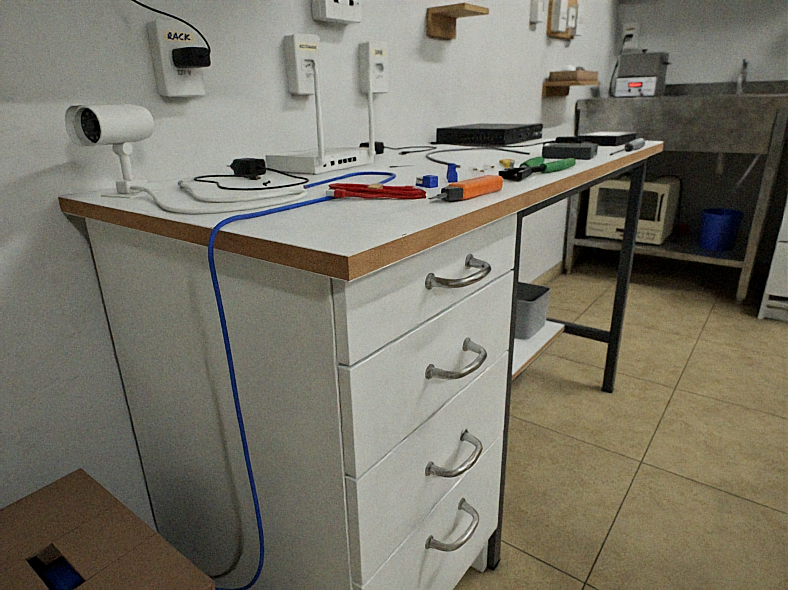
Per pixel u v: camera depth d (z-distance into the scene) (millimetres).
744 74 2399
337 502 619
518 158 1126
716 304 2349
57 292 830
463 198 681
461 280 615
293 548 719
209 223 595
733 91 2527
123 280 794
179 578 641
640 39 2710
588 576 1044
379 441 610
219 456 773
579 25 2211
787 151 2482
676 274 2744
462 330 726
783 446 1408
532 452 1409
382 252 499
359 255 472
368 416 581
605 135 1332
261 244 529
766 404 1597
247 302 610
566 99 2394
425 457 712
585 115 2495
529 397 1665
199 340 706
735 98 2110
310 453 623
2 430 806
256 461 709
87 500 772
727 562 1067
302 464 641
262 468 705
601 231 2681
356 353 540
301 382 592
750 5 2408
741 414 1551
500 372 870
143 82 873
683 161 2755
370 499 619
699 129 2221
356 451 576
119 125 738
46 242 804
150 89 884
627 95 2475
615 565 1067
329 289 517
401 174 936
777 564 1060
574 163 961
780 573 1040
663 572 1048
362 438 580
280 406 633
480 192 705
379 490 632
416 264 598
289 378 604
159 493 969
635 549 1103
